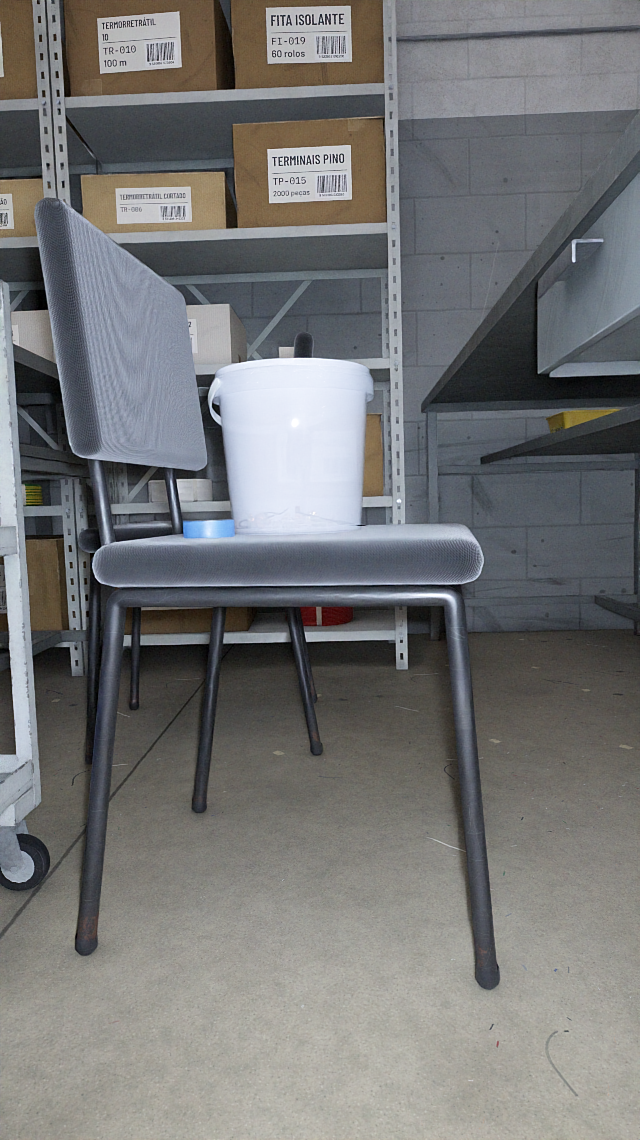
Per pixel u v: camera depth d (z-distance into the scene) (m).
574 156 2.587
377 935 0.843
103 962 0.807
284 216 2.094
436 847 1.052
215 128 2.251
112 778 1.357
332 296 2.652
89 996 0.751
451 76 2.576
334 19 2.044
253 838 1.097
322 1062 0.654
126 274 0.905
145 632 2.204
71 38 2.077
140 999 0.744
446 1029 0.690
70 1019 0.718
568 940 0.823
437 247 2.627
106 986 0.766
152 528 1.390
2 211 2.133
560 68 2.563
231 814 1.184
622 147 0.692
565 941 0.822
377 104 2.140
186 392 1.071
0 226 2.137
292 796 1.250
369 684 2.002
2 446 0.937
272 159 2.081
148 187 2.115
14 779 0.922
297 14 2.043
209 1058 0.662
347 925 0.864
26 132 2.244
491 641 2.557
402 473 2.121
